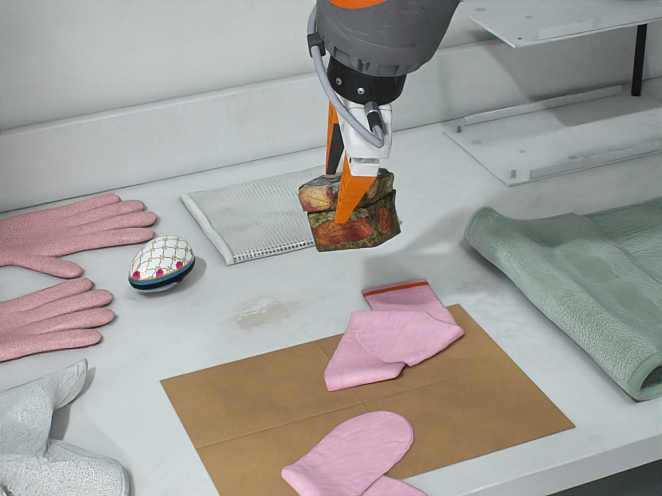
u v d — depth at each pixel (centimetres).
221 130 149.9
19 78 139.6
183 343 120.9
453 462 105.0
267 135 152.6
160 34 143.6
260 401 112.7
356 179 105.1
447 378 114.9
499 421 109.4
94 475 100.4
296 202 142.9
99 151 145.1
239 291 128.5
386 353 117.4
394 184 147.3
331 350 119.1
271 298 127.2
